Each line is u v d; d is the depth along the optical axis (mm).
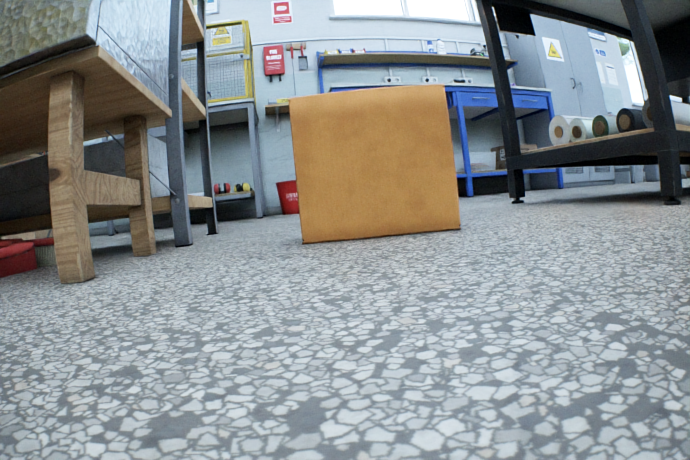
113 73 460
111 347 184
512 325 166
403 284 284
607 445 66
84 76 438
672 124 566
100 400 121
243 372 151
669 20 1081
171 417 113
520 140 3645
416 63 3415
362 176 625
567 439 75
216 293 315
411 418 104
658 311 133
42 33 348
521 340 147
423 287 267
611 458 60
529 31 1290
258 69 3301
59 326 223
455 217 618
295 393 130
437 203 619
